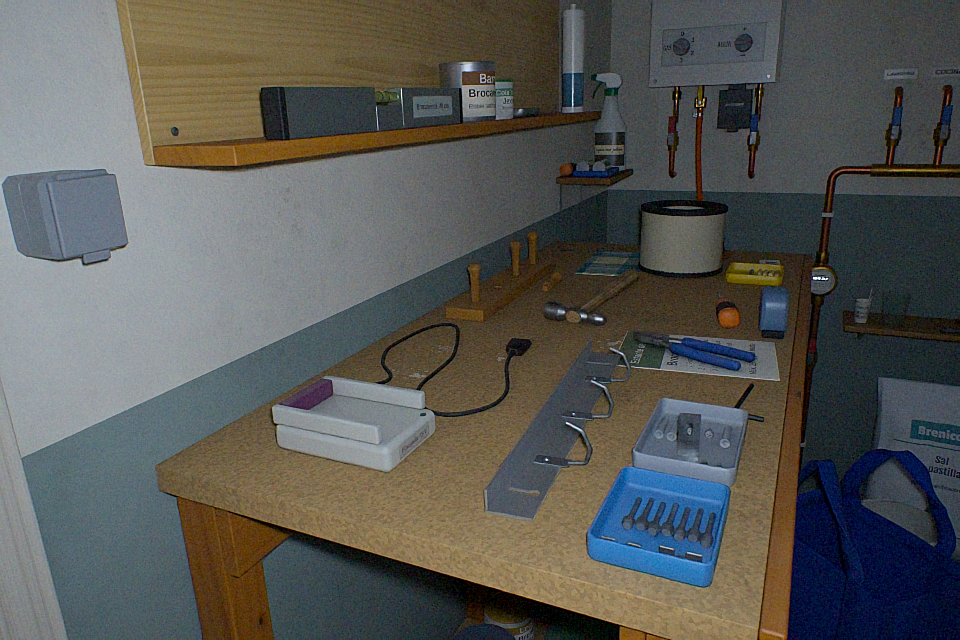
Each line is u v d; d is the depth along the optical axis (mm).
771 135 1942
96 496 659
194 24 684
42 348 597
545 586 535
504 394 844
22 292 577
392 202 1073
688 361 937
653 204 1430
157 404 711
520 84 1432
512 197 1500
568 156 1811
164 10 652
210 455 731
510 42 1366
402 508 621
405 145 1090
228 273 782
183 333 733
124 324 668
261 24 765
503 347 1020
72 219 553
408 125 882
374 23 953
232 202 776
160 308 703
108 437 664
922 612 1210
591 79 1810
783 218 1989
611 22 2040
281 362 877
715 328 1068
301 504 634
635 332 1019
